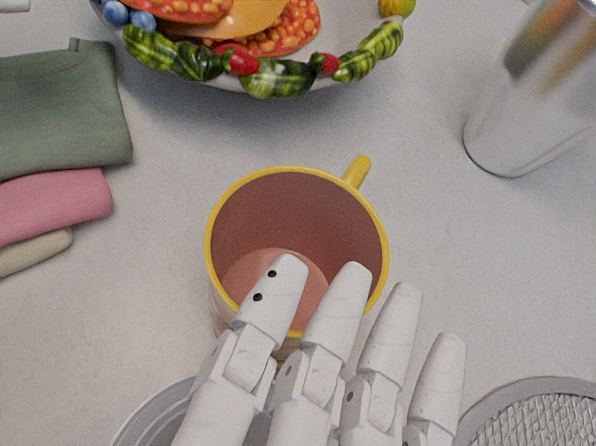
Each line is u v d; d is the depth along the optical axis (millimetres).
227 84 282
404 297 133
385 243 205
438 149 379
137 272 279
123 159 298
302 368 106
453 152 380
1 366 240
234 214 223
